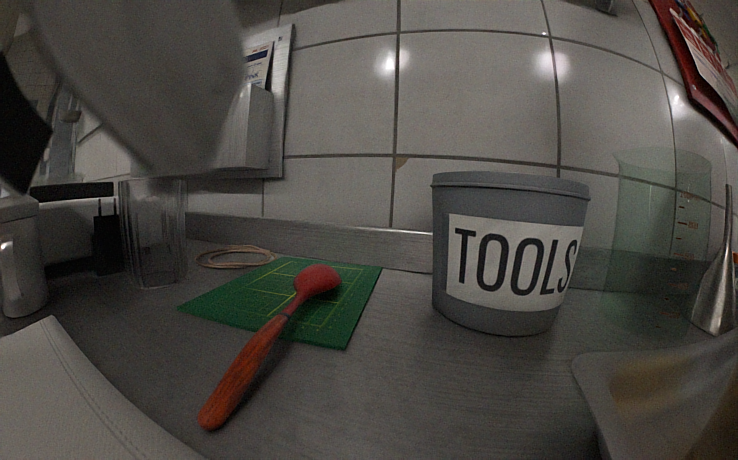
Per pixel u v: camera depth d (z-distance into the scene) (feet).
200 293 0.670
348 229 1.071
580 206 0.445
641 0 0.408
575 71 0.733
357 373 0.405
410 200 1.039
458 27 0.859
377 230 1.032
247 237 1.254
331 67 1.061
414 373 0.408
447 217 0.574
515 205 0.454
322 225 1.107
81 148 2.297
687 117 0.513
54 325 0.289
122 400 0.220
